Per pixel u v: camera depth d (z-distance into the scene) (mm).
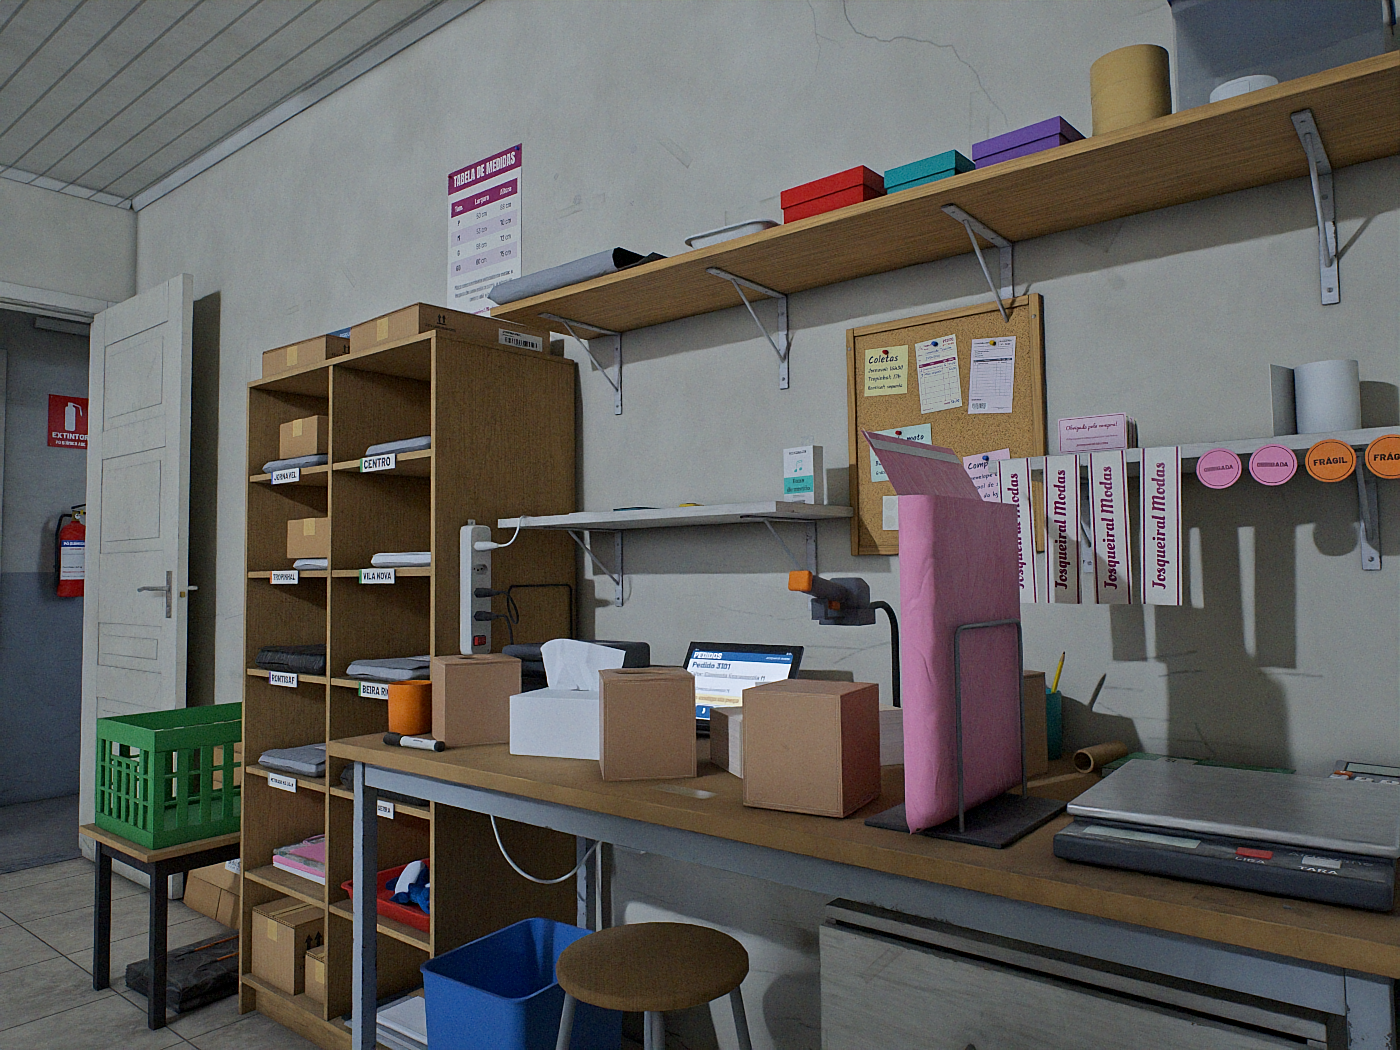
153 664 3295
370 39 2729
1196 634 1381
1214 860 842
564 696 1508
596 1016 1734
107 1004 2385
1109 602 1247
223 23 2638
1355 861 826
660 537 2040
